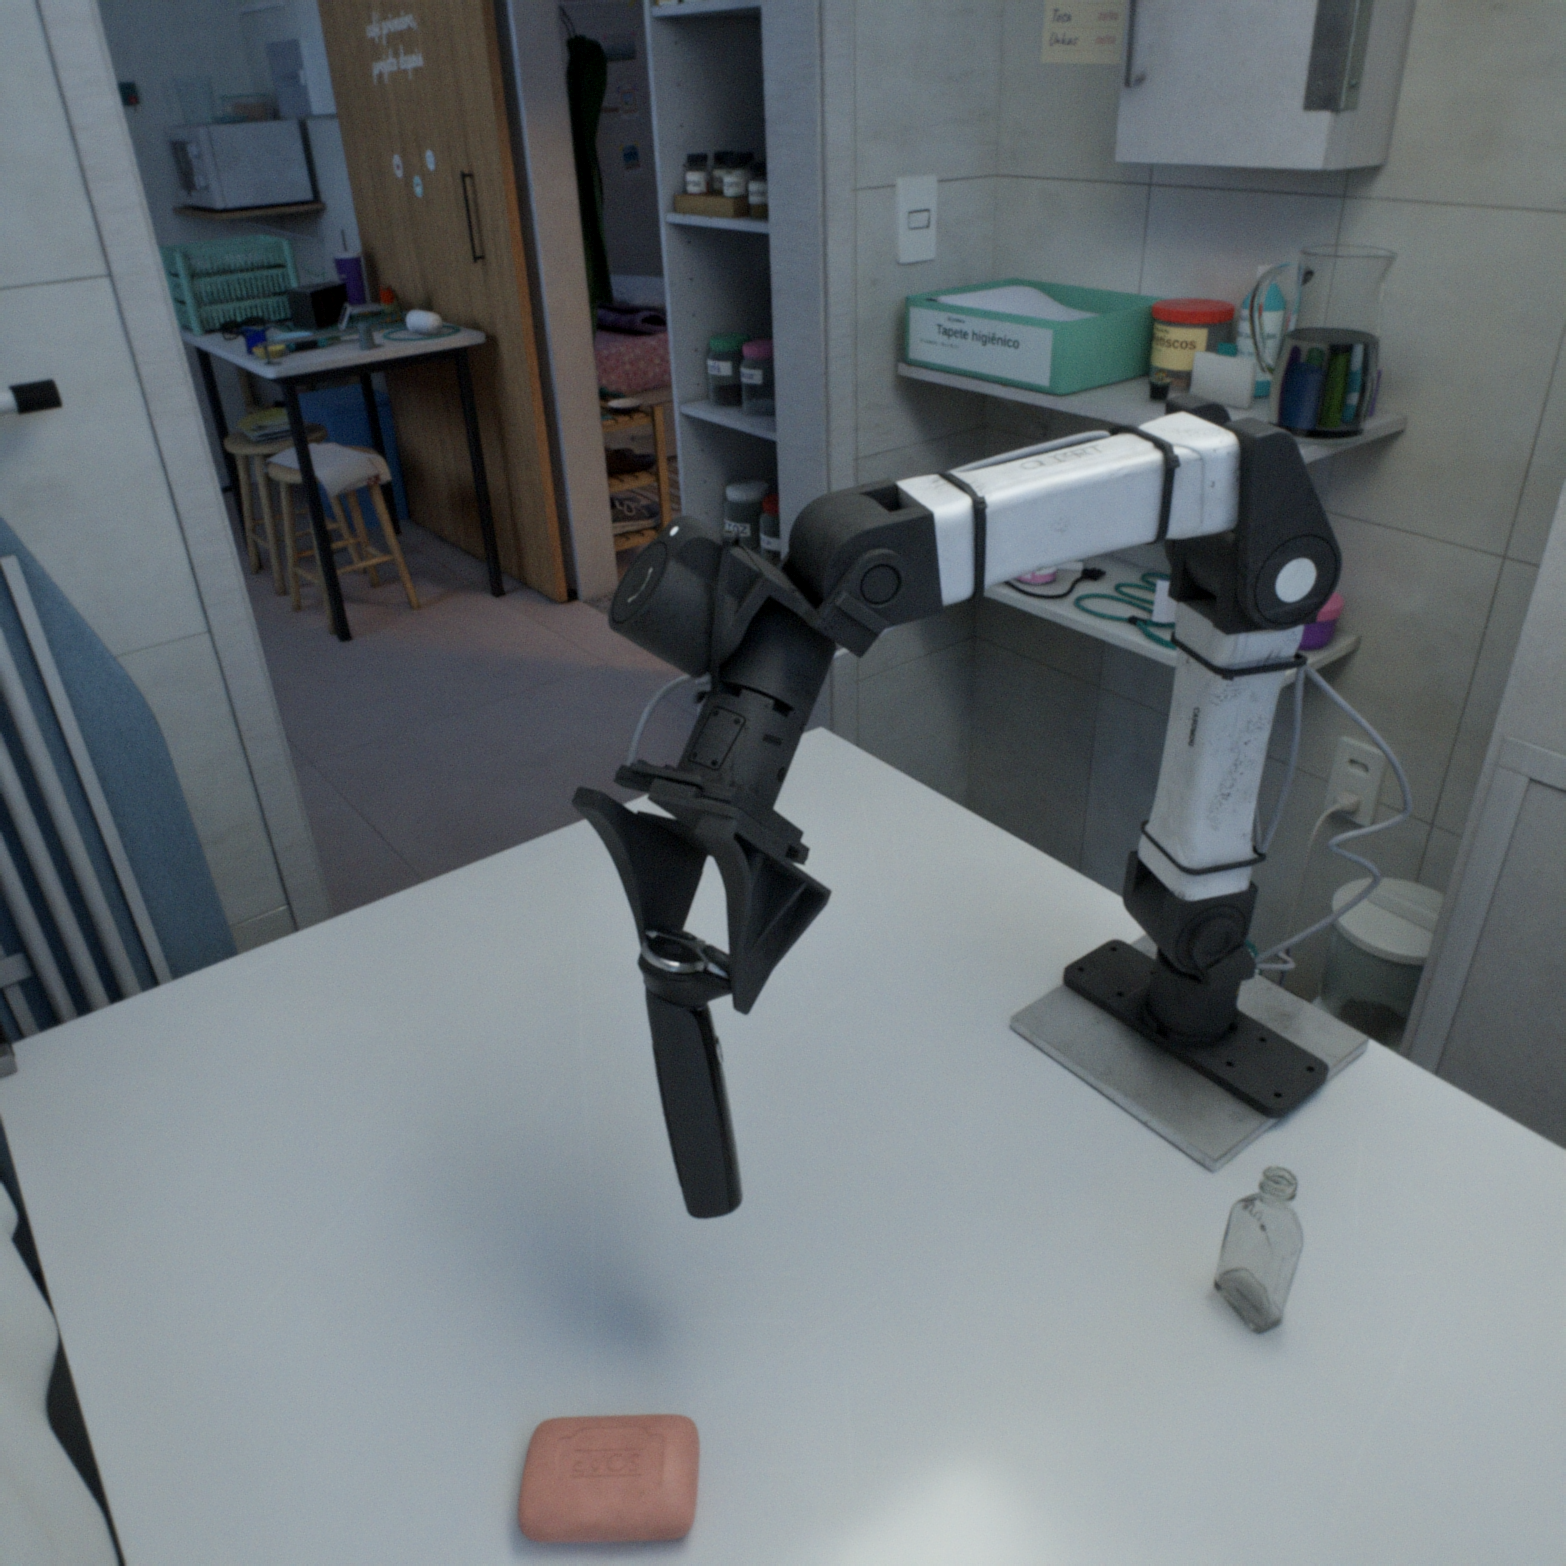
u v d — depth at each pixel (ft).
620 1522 2.006
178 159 13.585
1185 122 4.936
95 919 4.481
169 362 4.275
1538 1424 2.164
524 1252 2.571
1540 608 3.888
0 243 3.860
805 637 2.164
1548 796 4.070
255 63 13.883
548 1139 2.845
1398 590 5.418
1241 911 2.741
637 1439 2.115
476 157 10.135
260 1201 2.707
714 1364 2.334
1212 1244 2.532
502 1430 2.229
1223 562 2.330
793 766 4.323
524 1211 2.665
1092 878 7.594
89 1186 2.755
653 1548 2.039
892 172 5.942
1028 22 5.896
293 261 11.581
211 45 13.774
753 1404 2.260
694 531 2.035
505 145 9.820
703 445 7.943
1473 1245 2.501
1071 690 7.197
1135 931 3.450
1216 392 5.328
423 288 11.805
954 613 7.483
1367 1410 2.203
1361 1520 2.034
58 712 4.292
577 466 11.281
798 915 2.177
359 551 13.412
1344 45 4.351
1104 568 6.465
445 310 11.583
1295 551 2.255
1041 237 6.275
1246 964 2.793
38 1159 2.829
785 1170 2.744
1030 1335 2.365
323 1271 2.542
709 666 2.116
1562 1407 2.189
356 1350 2.379
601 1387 2.298
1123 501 2.184
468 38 9.597
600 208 10.767
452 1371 2.335
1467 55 4.482
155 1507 2.115
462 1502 2.114
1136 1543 2.018
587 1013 3.224
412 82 10.575
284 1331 2.419
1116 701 6.951
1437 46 4.550
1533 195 4.474
